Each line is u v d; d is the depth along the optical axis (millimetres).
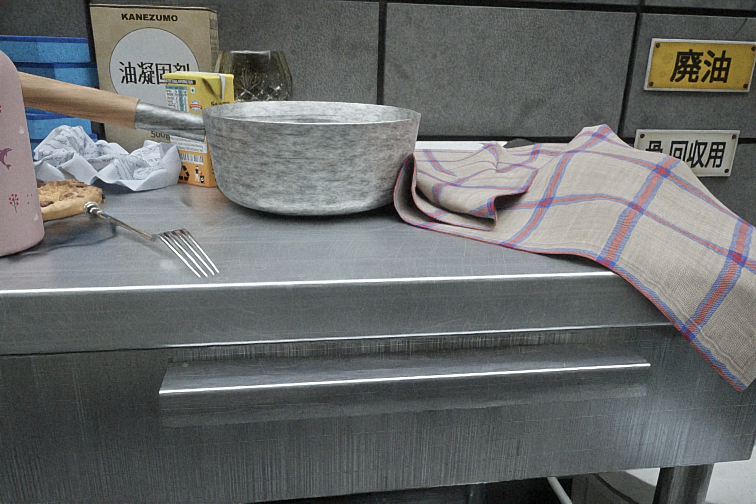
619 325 393
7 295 325
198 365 361
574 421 425
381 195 476
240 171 456
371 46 868
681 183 468
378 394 353
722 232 428
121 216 470
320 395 347
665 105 967
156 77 696
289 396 345
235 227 450
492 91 917
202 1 816
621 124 978
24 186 376
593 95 944
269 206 461
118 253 387
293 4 834
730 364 390
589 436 432
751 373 393
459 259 395
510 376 363
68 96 465
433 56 886
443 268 377
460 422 410
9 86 358
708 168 1012
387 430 403
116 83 694
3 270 353
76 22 801
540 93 930
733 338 389
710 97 975
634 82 947
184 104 556
